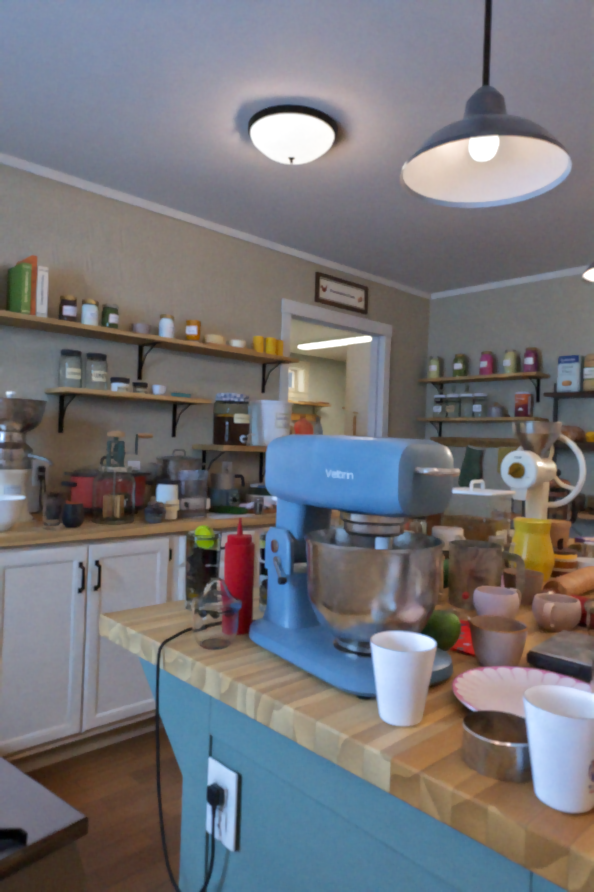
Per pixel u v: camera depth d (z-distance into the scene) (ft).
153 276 10.389
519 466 6.663
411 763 2.255
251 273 11.822
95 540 7.798
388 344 14.638
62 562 7.467
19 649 7.150
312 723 2.587
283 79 6.683
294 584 3.482
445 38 5.922
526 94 6.804
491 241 11.645
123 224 9.996
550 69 6.344
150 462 9.943
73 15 5.782
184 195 9.962
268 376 11.979
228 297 11.463
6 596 7.038
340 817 2.556
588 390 12.380
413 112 7.251
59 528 7.602
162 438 10.577
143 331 9.905
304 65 6.423
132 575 8.116
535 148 4.138
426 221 10.732
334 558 2.914
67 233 9.374
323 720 2.580
